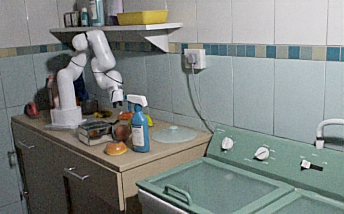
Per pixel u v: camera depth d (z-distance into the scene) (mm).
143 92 2126
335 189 1193
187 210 1174
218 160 1561
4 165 2359
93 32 1873
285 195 1239
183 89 1863
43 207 2260
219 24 1607
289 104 1423
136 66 2128
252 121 1574
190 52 1726
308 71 1338
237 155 1493
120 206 1471
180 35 1804
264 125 1531
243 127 1617
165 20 1788
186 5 1734
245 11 1492
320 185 1230
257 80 1514
